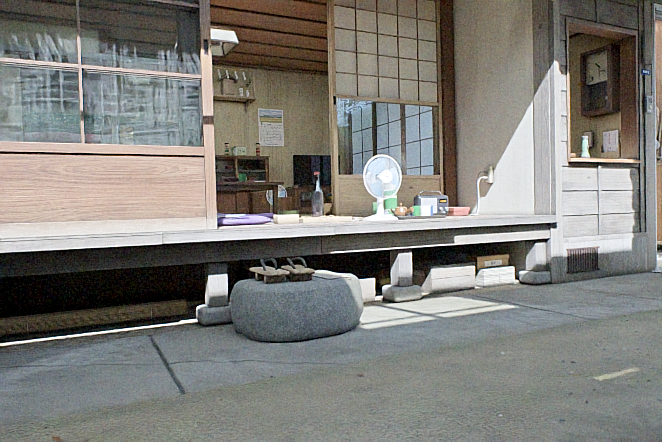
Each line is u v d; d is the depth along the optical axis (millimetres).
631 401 1365
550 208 3328
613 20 3587
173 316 2635
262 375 1660
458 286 3172
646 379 1529
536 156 3413
